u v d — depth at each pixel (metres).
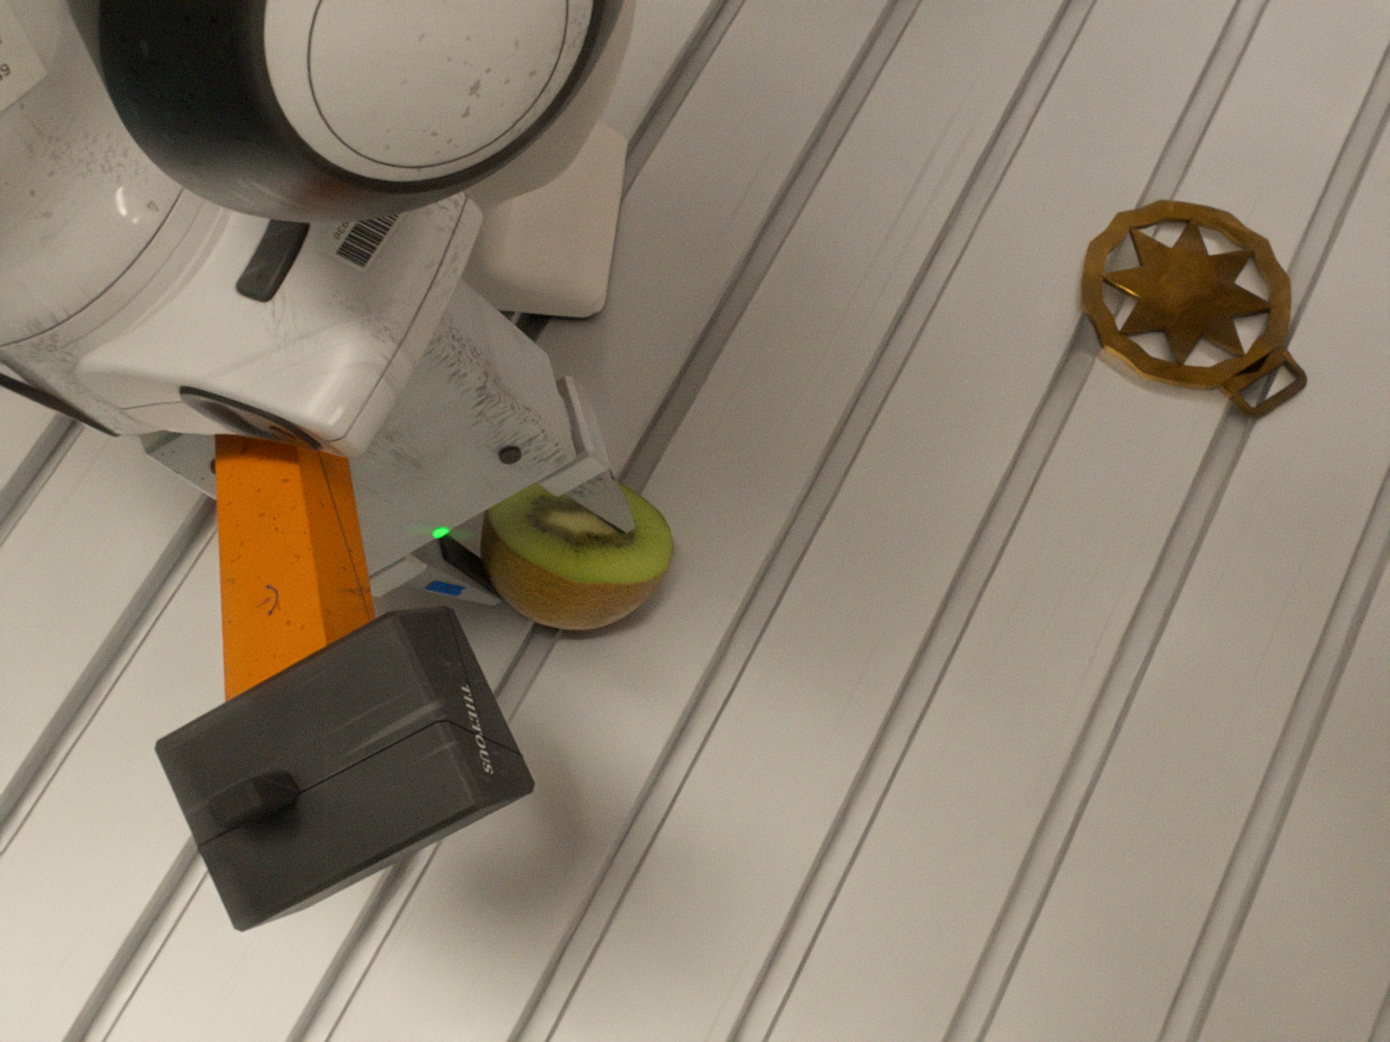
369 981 0.626
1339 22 0.787
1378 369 0.728
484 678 0.481
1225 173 0.757
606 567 0.641
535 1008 0.637
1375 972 0.643
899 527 0.694
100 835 0.639
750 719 0.665
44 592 0.670
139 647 0.664
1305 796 0.664
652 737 0.661
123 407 0.488
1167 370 0.720
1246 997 0.638
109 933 0.628
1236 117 0.768
